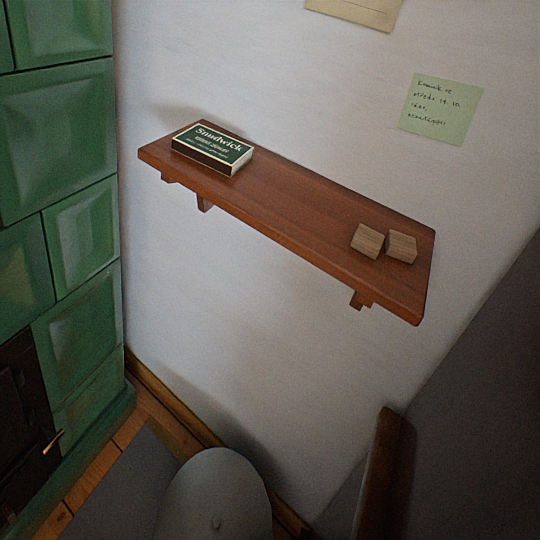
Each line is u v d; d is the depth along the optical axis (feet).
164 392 3.491
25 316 1.875
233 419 2.976
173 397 3.447
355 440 2.174
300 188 1.538
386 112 1.414
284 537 2.833
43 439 2.421
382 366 1.857
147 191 2.578
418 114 1.343
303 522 2.831
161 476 3.022
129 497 2.877
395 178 1.483
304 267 1.942
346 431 2.194
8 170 1.500
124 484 2.940
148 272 2.969
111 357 2.840
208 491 2.409
